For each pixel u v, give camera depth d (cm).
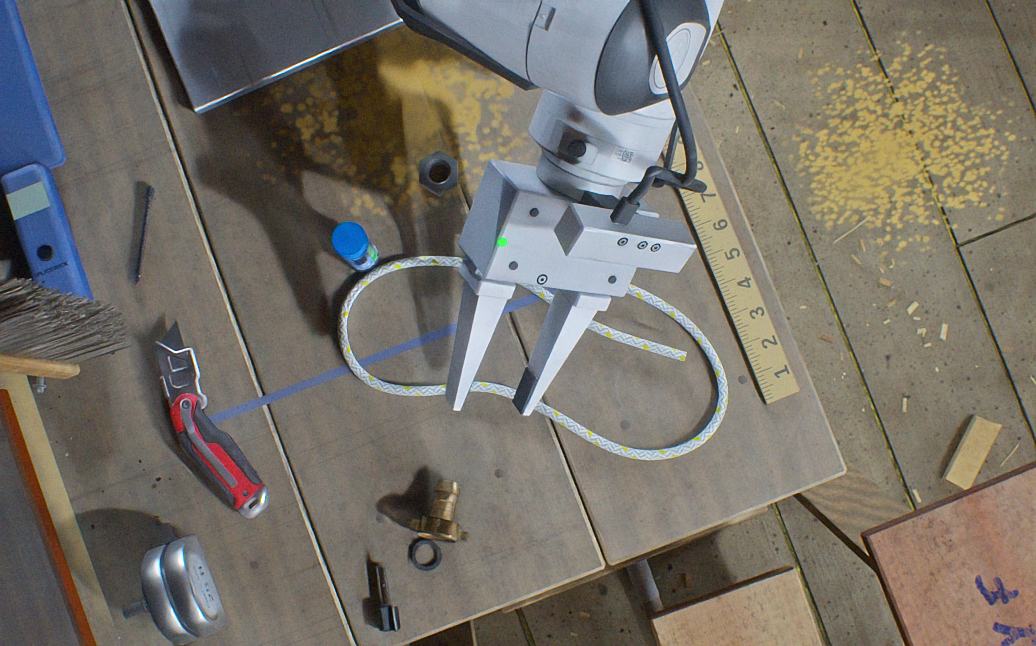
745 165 187.5
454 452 99.7
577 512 99.3
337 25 101.6
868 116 188.1
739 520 177.0
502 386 99.6
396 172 101.8
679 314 100.0
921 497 182.9
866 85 188.7
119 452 99.6
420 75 102.5
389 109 102.3
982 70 188.9
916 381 184.5
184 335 100.5
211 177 101.8
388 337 100.6
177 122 102.2
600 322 100.7
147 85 102.5
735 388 100.2
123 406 100.0
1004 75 188.8
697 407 100.1
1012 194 187.0
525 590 98.7
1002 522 110.6
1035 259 186.2
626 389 100.2
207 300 100.8
